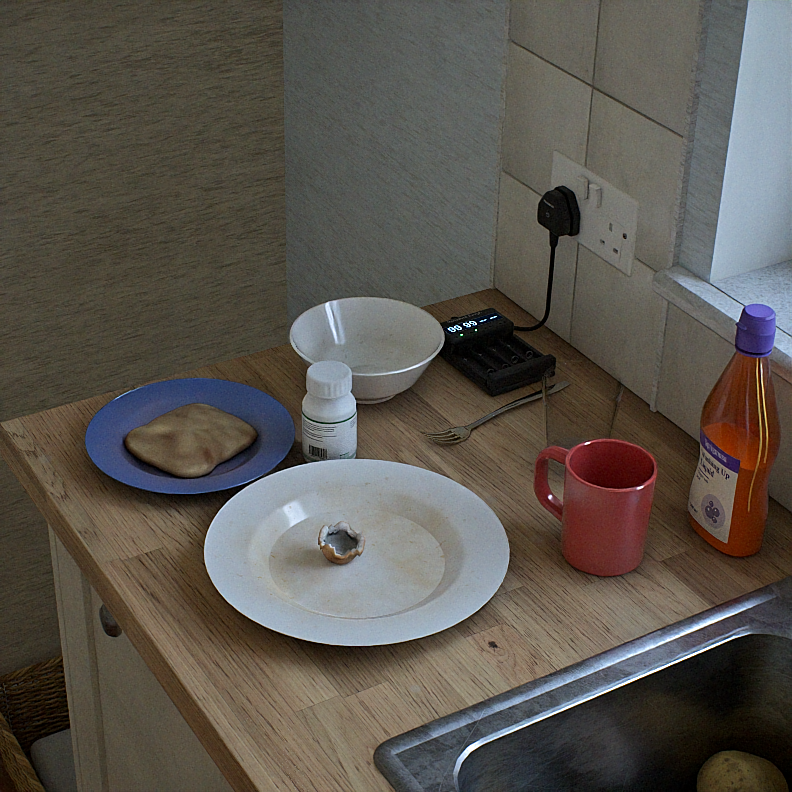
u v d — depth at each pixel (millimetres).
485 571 1452
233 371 1764
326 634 1375
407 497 1549
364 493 1557
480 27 1824
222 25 2193
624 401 1733
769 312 1415
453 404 1720
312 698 1342
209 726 1319
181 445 1602
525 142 1795
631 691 1375
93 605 1717
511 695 1345
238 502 1527
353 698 1343
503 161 1843
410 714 1329
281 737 1304
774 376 1538
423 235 2056
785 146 1560
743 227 1583
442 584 1454
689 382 1654
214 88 2232
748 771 1403
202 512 1551
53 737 2475
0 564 2422
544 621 1430
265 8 2214
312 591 1448
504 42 1777
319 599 1439
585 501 1445
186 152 2256
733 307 1553
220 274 2381
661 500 1585
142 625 1413
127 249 2280
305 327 1741
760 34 1473
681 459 1644
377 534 1519
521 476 1613
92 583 1512
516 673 1373
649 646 1401
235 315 2430
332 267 2303
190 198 2294
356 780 1267
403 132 2032
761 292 1580
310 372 1578
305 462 1624
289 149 2323
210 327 2417
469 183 1930
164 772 1648
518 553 1510
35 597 2485
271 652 1388
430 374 1769
